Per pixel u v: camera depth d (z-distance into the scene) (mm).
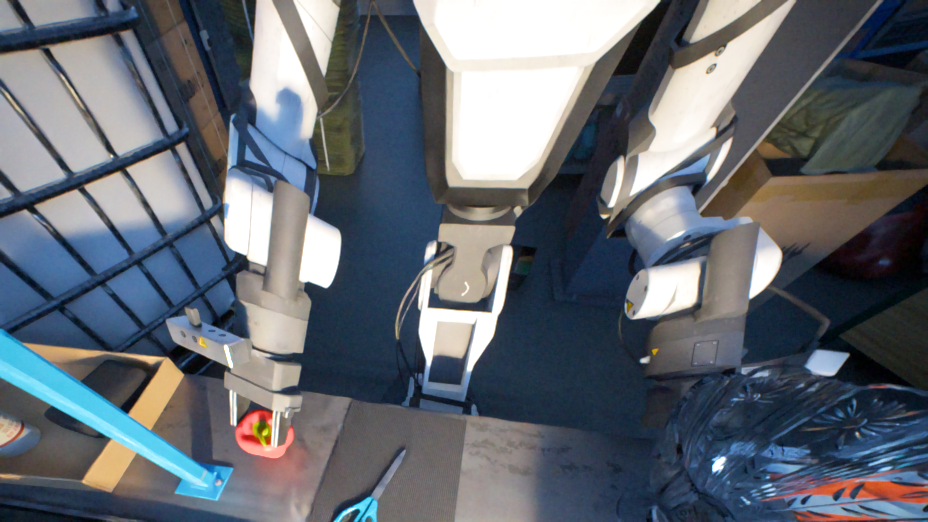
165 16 1714
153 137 1100
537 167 424
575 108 381
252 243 313
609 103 2063
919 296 1321
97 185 1027
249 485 461
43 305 1008
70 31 878
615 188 513
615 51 357
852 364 1499
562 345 1631
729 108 450
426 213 2357
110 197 1061
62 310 1056
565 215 2225
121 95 1008
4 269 938
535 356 1597
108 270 1103
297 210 288
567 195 2401
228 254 1481
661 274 408
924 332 1318
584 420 1391
